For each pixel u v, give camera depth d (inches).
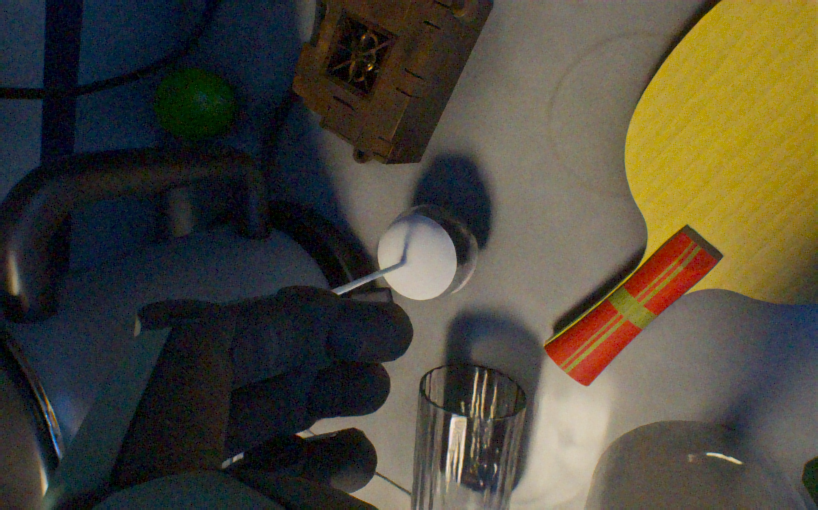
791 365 10.18
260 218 12.98
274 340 3.56
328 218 14.88
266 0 14.49
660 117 9.90
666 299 10.36
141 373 2.48
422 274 11.02
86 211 15.90
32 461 7.80
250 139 15.68
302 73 11.93
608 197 11.27
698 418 11.21
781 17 8.77
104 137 15.55
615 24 10.58
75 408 8.28
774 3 8.76
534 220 12.10
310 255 13.81
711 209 9.91
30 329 8.51
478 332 13.31
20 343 8.24
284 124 14.98
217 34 15.54
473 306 13.24
